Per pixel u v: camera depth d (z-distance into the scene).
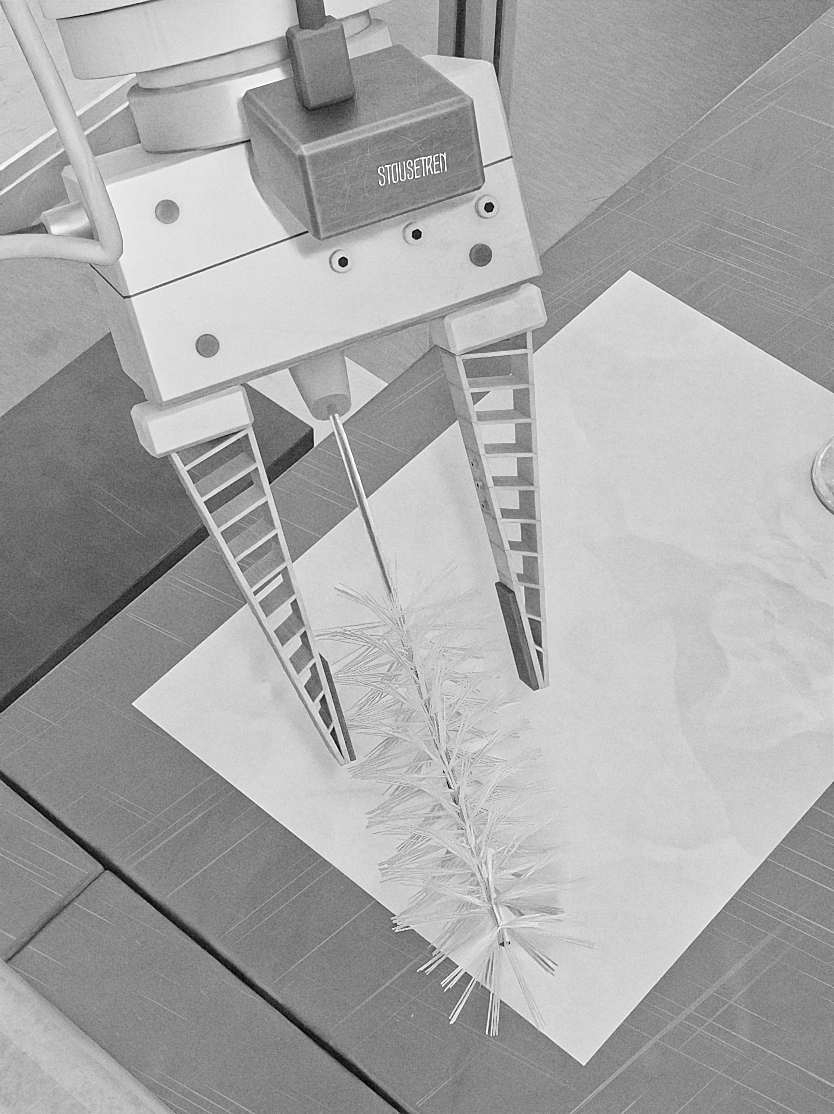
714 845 0.726
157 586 0.790
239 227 0.530
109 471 1.662
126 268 0.523
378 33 0.531
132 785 0.737
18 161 1.115
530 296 0.576
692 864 0.721
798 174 0.933
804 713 0.759
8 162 1.110
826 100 0.963
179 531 1.626
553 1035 0.682
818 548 0.805
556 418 0.843
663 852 0.724
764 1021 0.687
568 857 0.722
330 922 0.706
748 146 0.944
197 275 0.530
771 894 0.715
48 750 0.746
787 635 0.780
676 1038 0.683
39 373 2.059
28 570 1.601
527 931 0.705
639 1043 0.681
